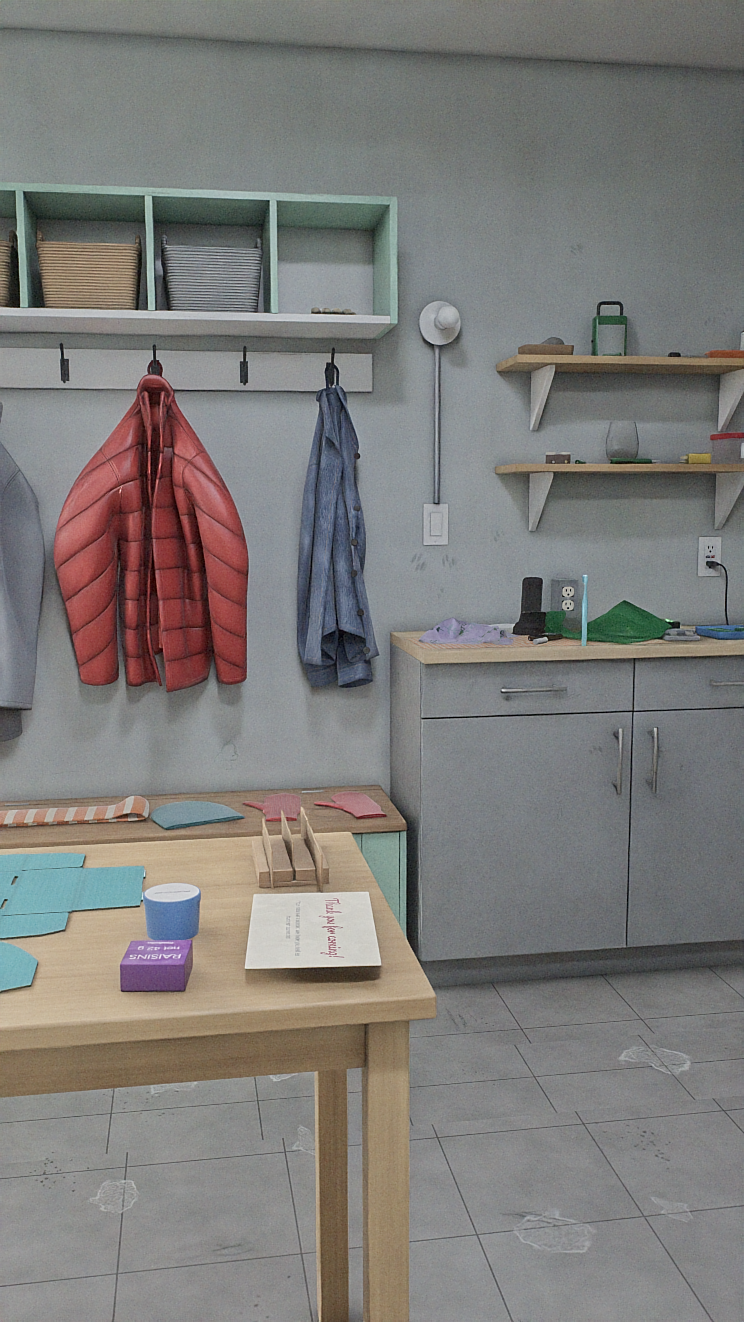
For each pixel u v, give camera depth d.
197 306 2.716
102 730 3.068
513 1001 2.849
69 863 1.547
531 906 2.877
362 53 2.939
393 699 3.131
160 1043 1.147
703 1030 2.686
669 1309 1.755
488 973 2.958
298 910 1.306
